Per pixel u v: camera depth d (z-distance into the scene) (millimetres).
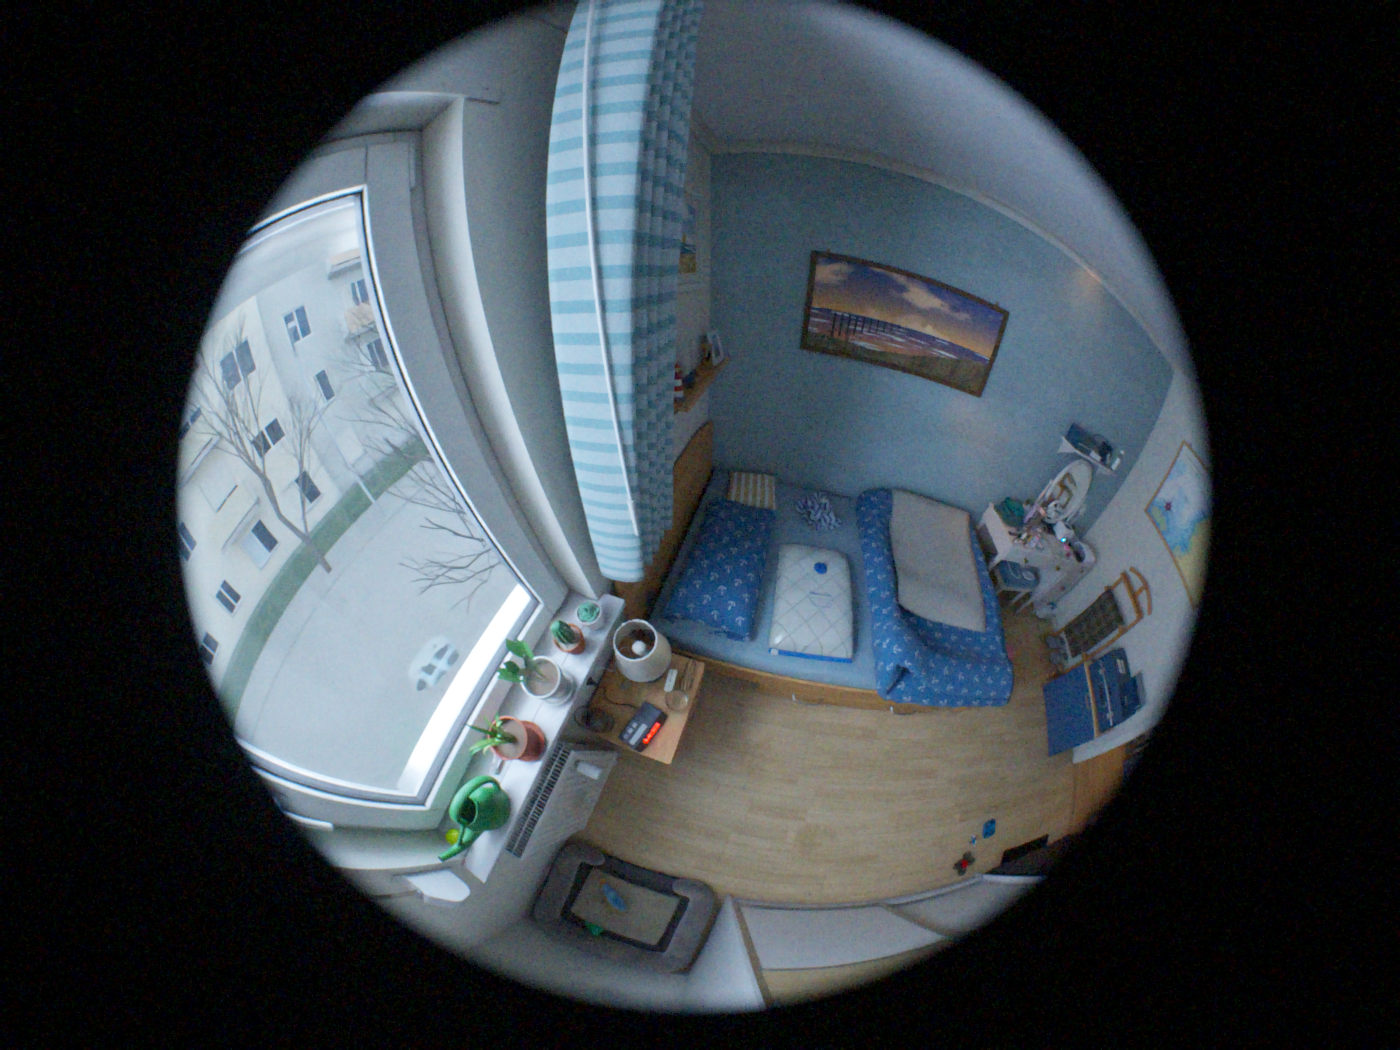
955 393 1178
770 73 240
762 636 1173
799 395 1552
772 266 1140
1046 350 746
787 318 1294
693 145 654
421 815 240
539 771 500
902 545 1418
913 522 1506
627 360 415
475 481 493
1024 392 954
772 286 1208
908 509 1538
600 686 884
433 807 285
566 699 646
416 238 220
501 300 348
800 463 1842
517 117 162
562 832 561
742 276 1217
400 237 187
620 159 211
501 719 514
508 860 375
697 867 692
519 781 462
